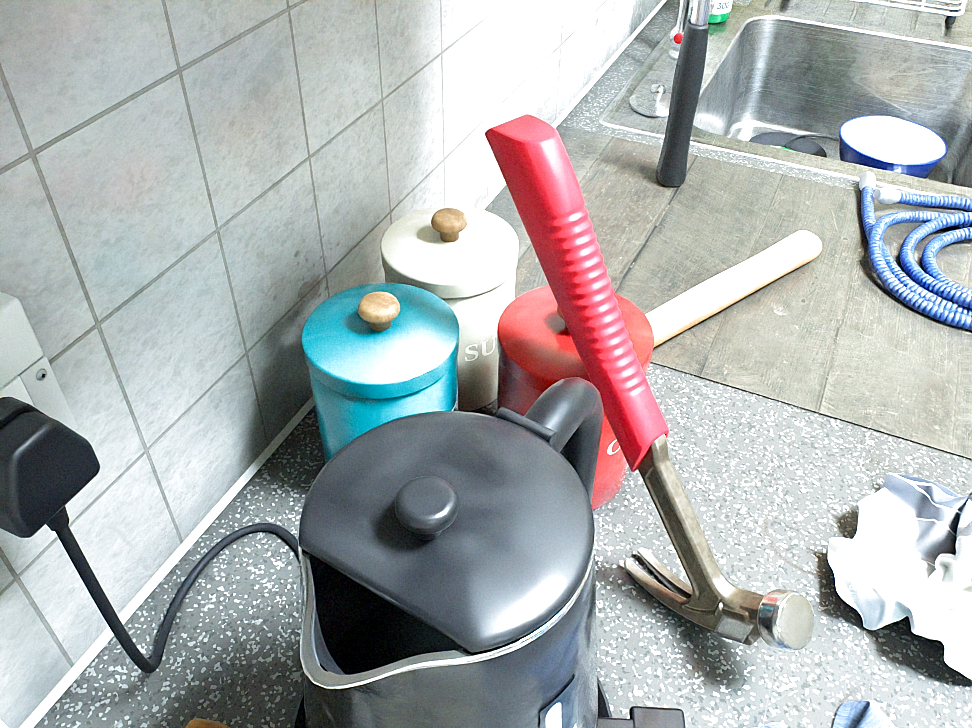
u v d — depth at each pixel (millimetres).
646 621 547
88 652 522
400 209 733
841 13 1357
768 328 764
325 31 556
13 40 356
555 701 342
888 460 651
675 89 877
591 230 471
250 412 611
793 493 626
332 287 665
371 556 320
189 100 461
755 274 784
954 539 583
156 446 524
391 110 667
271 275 583
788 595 473
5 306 346
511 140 458
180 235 487
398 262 607
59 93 385
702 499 621
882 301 795
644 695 510
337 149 612
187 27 444
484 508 333
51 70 377
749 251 854
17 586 452
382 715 323
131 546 531
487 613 303
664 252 851
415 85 691
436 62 713
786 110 1401
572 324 490
